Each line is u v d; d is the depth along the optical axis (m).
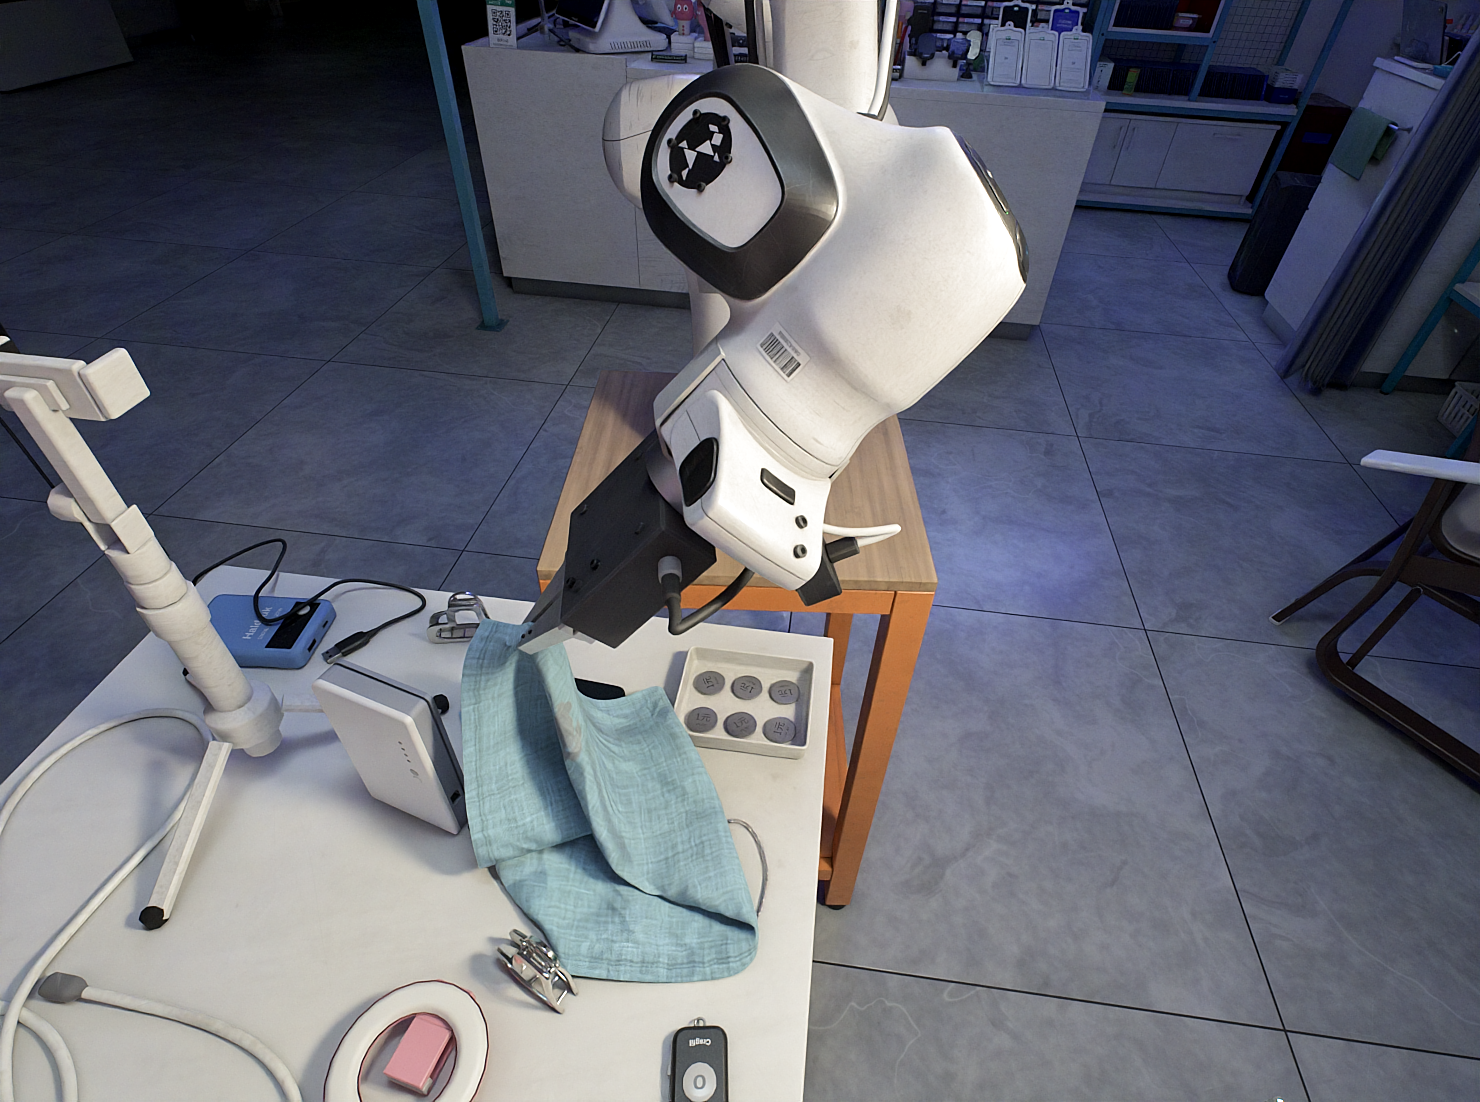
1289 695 1.606
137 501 1.922
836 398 0.330
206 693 0.514
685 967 0.483
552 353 2.595
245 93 5.159
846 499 0.831
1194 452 2.297
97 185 3.665
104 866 0.517
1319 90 3.929
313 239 3.268
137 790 0.560
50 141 4.163
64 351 2.468
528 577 1.776
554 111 2.485
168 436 2.138
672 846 0.530
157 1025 0.449
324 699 0.479
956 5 3.673
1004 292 0.313
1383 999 1.165
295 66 5.870
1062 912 1.244
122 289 2.827
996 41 2.316
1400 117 2.400
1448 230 2.305
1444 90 2.014
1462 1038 1.129
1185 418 2.445
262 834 0.539
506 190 2.671
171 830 0.538
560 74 2.412
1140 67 3.701
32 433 0.382
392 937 0.491
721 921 0.504
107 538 0.434
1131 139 3.792
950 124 2.371
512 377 2.463
